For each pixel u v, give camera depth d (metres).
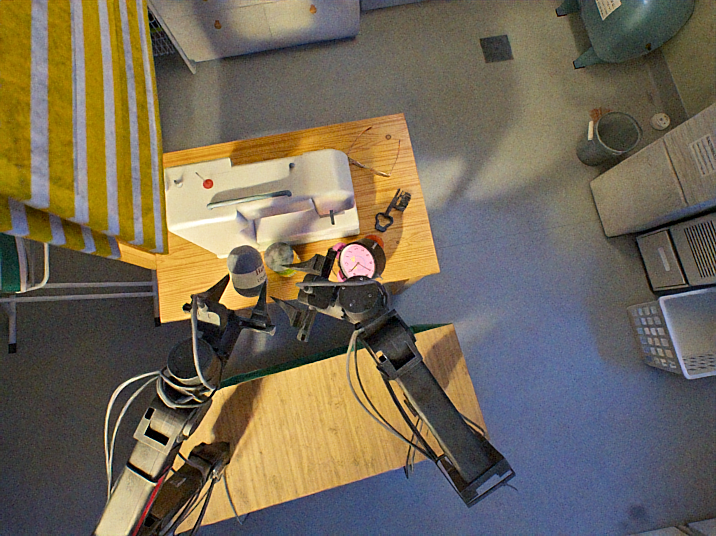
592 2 1.671
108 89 0.203
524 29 1.961
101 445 1.588
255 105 1.891
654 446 1.565
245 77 1.923
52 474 1.568
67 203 0.159
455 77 1.910
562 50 1.934
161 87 1.916
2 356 1.664
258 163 0.723
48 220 0.193
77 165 0.169
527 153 1.826
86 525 1.529
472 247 1.738
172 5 1.549
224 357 0.571
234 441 0.942
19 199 0.138
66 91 0.170
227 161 0.721
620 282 1.699
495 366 1.634
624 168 1.537
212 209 0.703
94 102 0.189
